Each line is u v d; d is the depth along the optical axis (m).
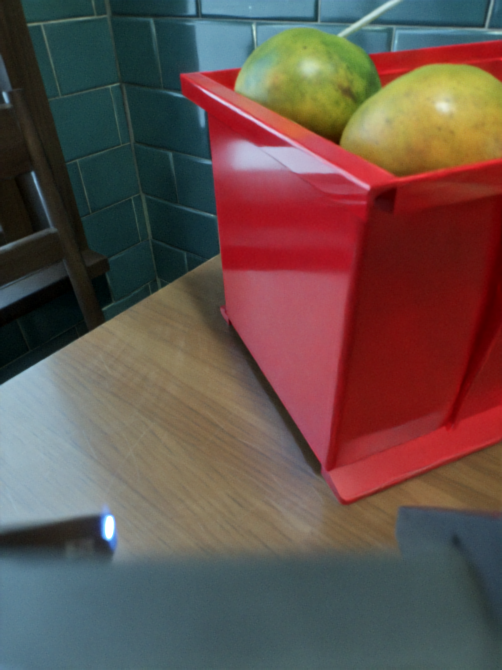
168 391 0.327
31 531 0.080
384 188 0.141
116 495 0.264
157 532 0.246
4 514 0.257
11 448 0.292
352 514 0.251
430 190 0.148
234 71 0.301
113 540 0.124
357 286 0.183
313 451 0.274
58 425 0.306
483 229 0.191
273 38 0.241
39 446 0.293
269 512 0.253
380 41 0.557
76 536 0.099
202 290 0.427
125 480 0.272
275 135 0.188
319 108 0.227
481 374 0.261
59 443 0.294
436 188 0.148
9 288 0.816
